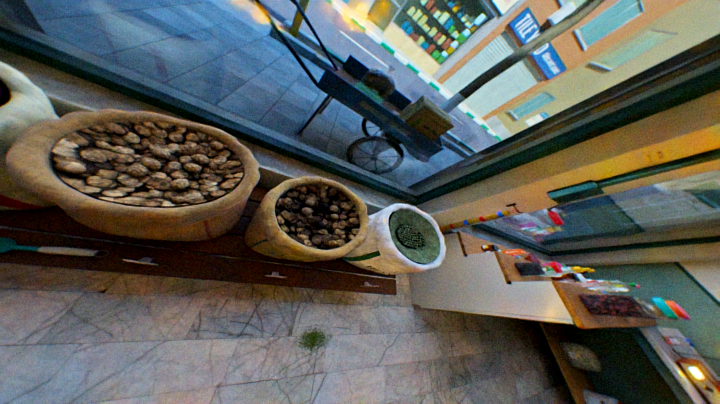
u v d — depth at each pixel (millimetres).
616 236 1927
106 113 424
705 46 592
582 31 7144
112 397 587
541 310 841
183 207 413
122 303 693
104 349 624
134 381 622
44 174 326
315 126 1910
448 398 1144
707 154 574
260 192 932
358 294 1195
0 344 541
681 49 5892
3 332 553
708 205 4381
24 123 380
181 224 444
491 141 7990
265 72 1952
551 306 823
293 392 805
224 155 557
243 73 1756
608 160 641
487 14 7445
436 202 1151
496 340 1639
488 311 991
